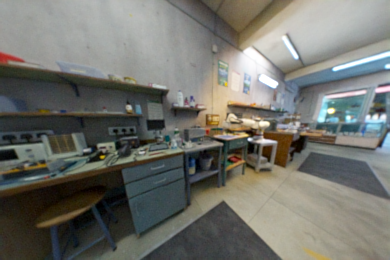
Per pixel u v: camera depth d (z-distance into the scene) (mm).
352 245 672
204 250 667
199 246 689
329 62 2463
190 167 1081
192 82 1370
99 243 716
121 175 1034
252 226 814
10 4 566
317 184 1323
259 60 2226
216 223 844
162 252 660
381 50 1899
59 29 684
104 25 805
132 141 893
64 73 615
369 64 2706
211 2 1243
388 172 1576
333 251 644
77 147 736
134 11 893
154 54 1050
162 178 751
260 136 1675
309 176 1515
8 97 566
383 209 932
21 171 486
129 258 633
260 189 1252
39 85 682
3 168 560
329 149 2870
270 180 1436
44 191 690
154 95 1125
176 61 1194
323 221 838
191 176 1109
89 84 786
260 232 768
